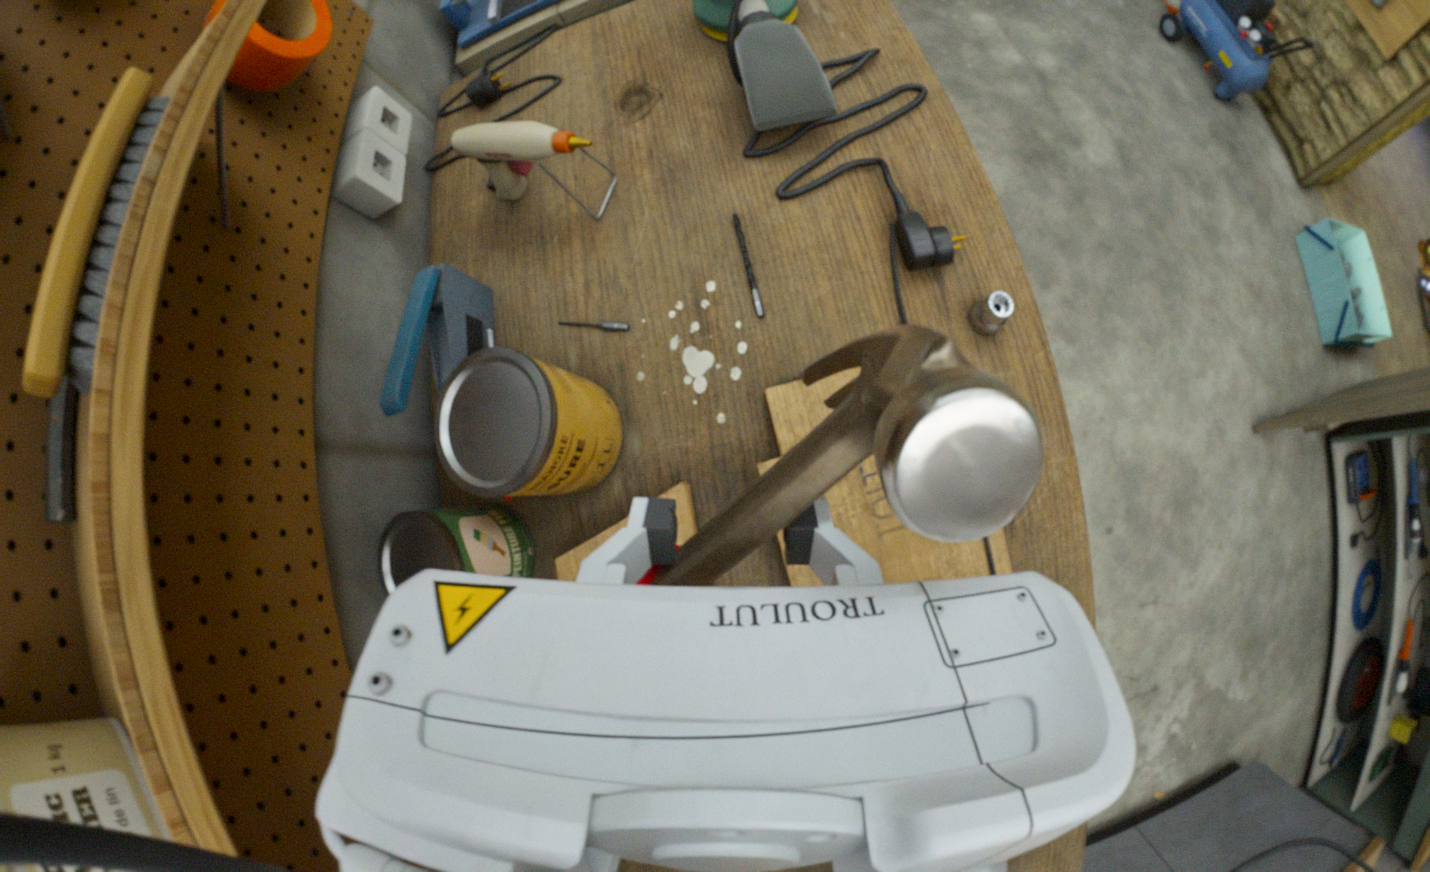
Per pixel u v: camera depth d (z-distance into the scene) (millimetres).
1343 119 492
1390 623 559
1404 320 659
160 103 97
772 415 406
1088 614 347
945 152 402
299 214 298
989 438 78
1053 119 1168
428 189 543
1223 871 476
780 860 75
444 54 575
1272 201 933
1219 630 945
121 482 79
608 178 473
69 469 93
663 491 436
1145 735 977
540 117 503
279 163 270
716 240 443
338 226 387
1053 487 364
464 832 69
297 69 235
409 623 110
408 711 89
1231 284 998
